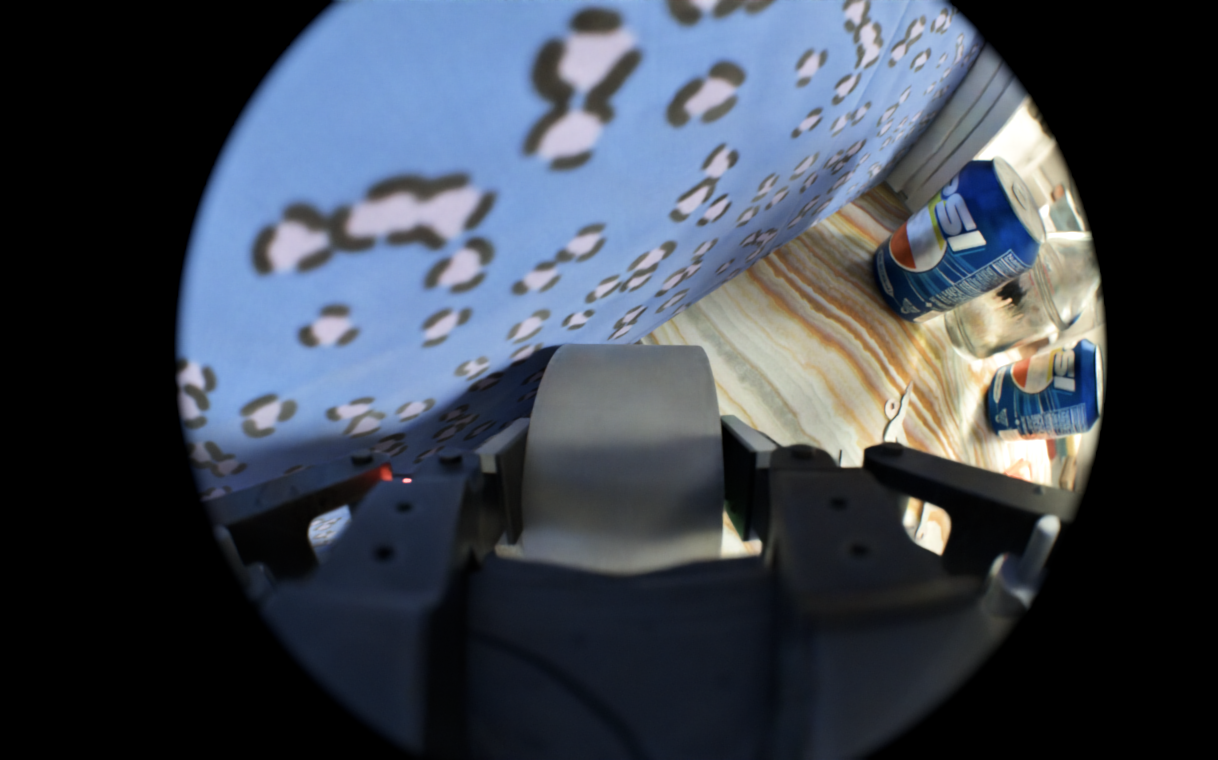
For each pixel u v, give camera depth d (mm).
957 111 114
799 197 135
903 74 70
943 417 173
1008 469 150
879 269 180
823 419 177
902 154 172
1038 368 118
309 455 64
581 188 58
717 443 79
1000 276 99
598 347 112
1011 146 737
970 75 83
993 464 162
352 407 65
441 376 85
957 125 123
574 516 73
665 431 81
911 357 183
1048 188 583
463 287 61
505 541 65
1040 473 152
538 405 85
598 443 79
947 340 184
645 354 105
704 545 71
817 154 102
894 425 171
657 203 78
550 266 75
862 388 180
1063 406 87
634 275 109
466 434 143
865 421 176
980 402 173
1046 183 589
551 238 66
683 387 90
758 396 181
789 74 54
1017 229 77
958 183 102
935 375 180
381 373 64
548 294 86
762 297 193
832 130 90
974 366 179
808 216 174
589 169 55
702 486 74
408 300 53
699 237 112
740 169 85
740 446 72
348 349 50
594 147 50
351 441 76
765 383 182
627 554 71
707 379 92
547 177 51
